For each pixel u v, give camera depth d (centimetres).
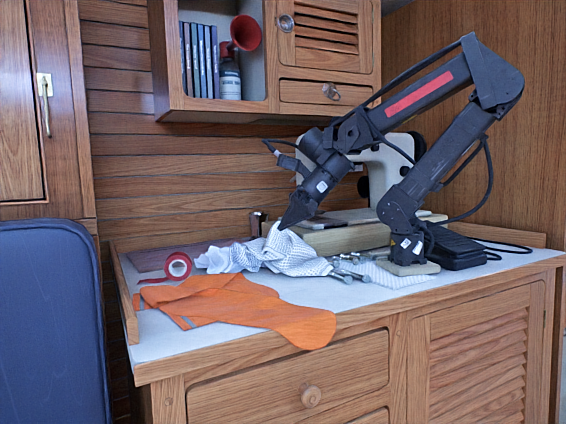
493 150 94.8
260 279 68.1
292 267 70.5
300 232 80.2
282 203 118.4
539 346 80.7
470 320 68.7
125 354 99.8
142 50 96.2
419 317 62.2
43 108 52.0
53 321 46.3
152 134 98.7
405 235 67.4
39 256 45.2
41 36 51.2
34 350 45.4
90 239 50.0
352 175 130.5
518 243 88.6
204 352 42.6
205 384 45.5
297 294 59.5
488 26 93.4
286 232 73.6
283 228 76.3
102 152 93.3
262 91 94.1
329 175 74.3
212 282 64.5
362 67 101.7
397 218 66.6
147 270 75.4
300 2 91.5
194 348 42.7
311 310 52.1
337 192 128.1
